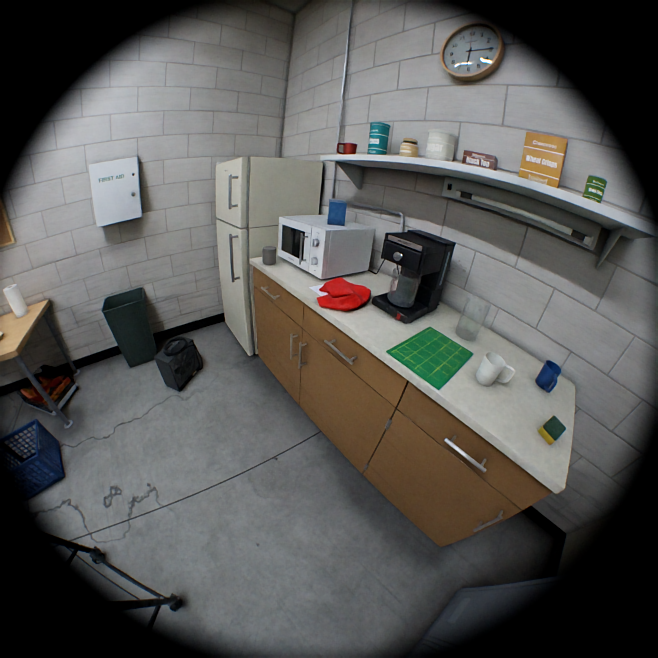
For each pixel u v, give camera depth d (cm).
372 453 104.1
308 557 83.7
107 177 105.4
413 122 94.0
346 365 101.4
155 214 153.4
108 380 154.1
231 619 53.1
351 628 54.6
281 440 142.1
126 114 96.9
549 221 60.2
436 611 57.8
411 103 89.2
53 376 126.5
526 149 52.6
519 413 58.0
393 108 98.1
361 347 90.7
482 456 57.7
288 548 86.8
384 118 105.1
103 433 115.4
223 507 99.9
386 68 87.6
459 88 68.0
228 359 199.1
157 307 191.8
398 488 95.0
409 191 113.7
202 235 189.3
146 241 159.0
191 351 173.6
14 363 107.0
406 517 102.8
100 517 72.7
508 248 83.7
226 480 113.7
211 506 98.8
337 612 60.9
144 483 98.4
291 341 126.8
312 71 125.7
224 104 135.6
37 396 105.7
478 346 87.8
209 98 125.8
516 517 92.0
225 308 221.6
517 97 52.5
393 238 89.1
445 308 113.8
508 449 48.8
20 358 75.1
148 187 138.5
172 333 213.0
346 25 87.0
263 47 118.1
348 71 105.4
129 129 104.6
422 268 83.5
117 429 121.6
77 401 128.2
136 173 117.8
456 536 70.5
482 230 90.8
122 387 152.2
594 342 60.3
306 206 163.1
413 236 93.0
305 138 160.0
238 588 65.8
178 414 144.9
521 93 50.5
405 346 83.2
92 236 125.9
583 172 47.0
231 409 156.9
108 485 89.1
